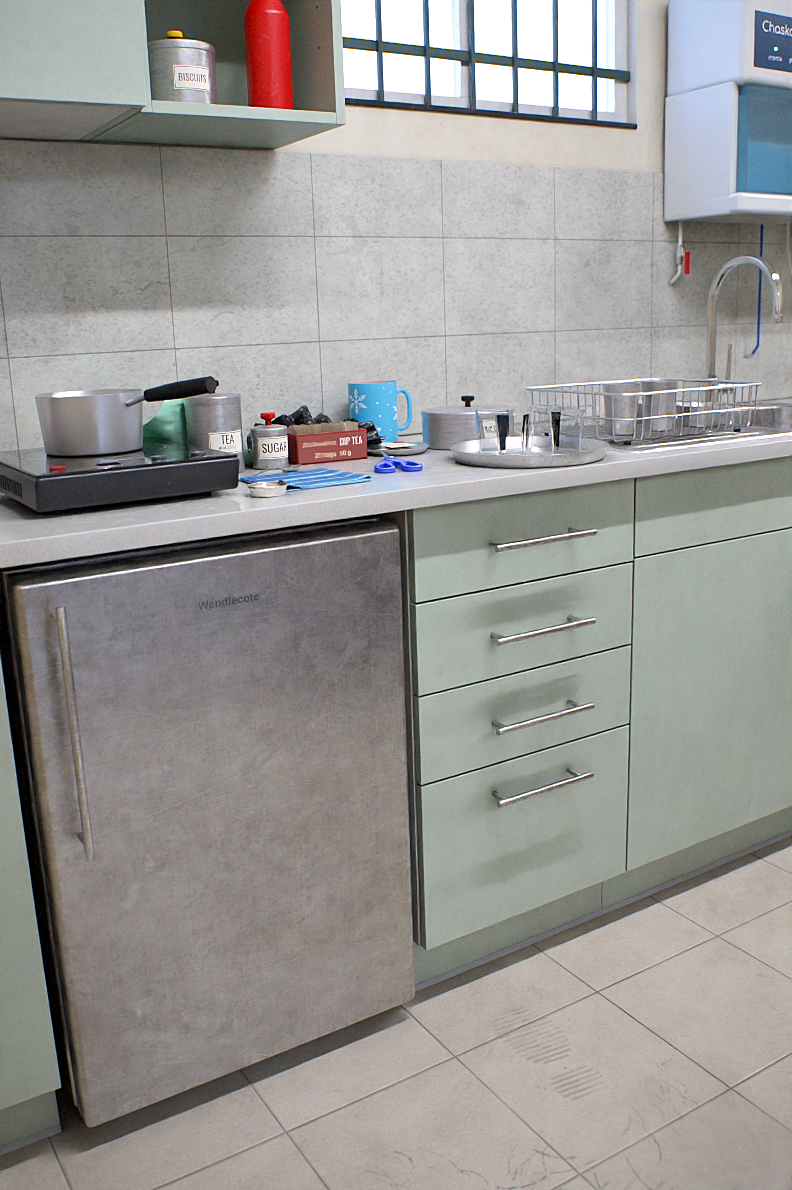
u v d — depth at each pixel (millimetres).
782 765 2188
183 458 1499
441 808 1729
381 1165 1471
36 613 1317
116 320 1892
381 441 2011
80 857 1409
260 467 1803
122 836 1435
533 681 1781
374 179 2103
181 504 1484
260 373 2056
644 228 2490
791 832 2358
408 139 2136
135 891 1461
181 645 1428
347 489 1561
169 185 1894
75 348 1864
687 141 2409
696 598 1952
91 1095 1484
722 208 2356
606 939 1995
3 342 1799
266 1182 1446
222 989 1566
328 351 2123
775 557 2049
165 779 1453
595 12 2329
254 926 1574
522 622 1744
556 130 2319
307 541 1500
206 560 1424
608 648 1858
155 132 1766
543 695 1799
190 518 1377
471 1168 1459
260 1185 1441
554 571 1759
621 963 1919
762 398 2813
